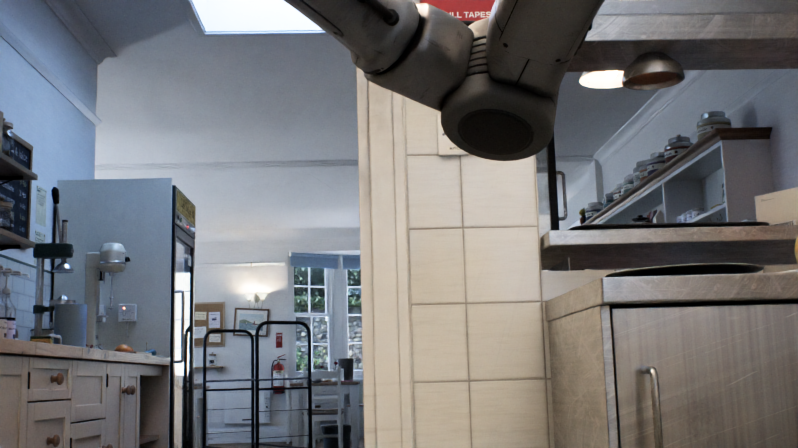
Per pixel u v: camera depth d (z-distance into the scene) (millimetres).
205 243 12746
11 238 3703
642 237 1822
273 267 12731
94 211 4884
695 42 1964
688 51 2018
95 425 3491
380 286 1840
